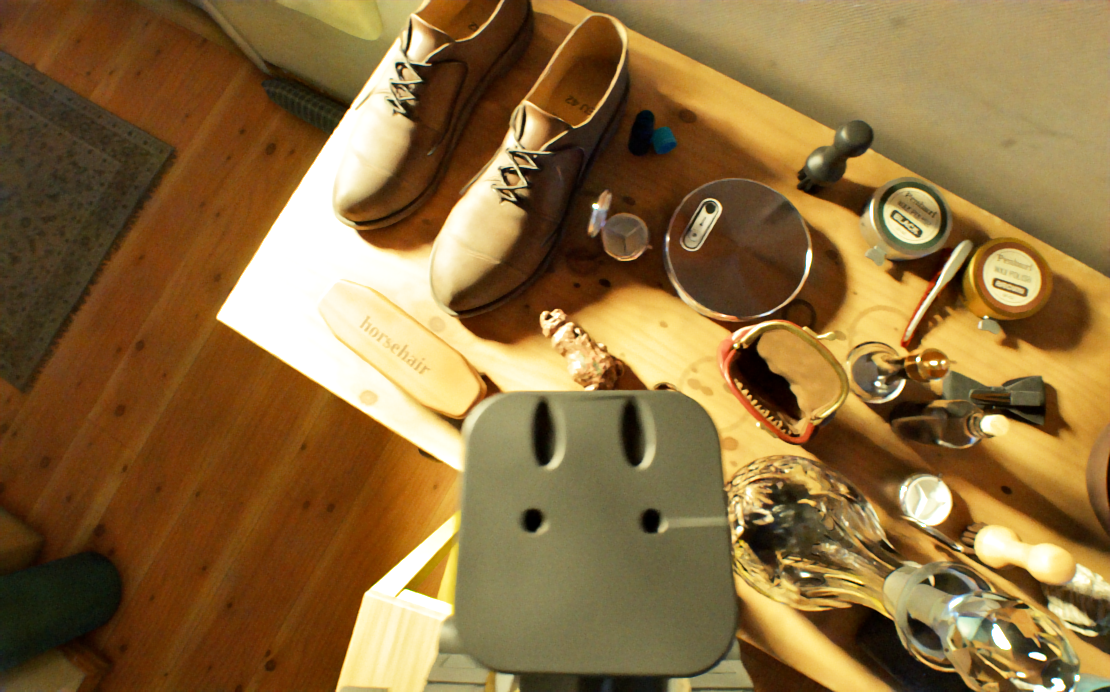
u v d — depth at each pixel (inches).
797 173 18.29
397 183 17.54
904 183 17.08
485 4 18.44
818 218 18.06
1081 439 16.70
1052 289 17.35
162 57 53.20
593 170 18.67
